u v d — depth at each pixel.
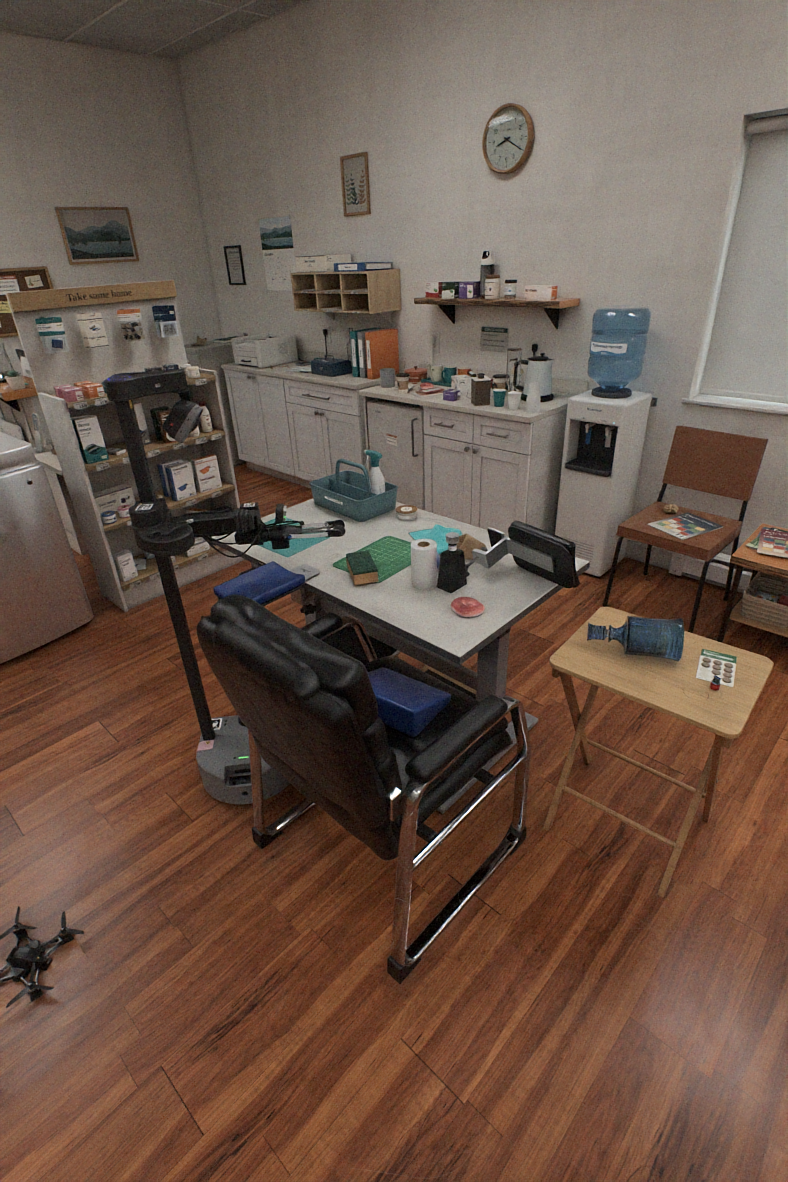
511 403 3.152
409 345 4.119
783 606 2.591
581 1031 1.448
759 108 2.412
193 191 5.005
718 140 2.542
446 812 2.031
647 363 3.092
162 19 3.806
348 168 3.897
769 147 2.500
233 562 3.724
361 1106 1.338
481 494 3.450
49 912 1.775
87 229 4.534
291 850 1.927
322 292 4.080
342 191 3.987
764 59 2.345
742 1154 1.237
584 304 3.198
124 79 4.404
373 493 2.384
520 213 3.246
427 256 3.750
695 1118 1.292
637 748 2.246
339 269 3.922
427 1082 1.372
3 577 2.734
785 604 2.710
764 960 1.569
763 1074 1.355
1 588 2.741
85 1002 1.553
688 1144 1.255
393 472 3.889
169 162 4.802
